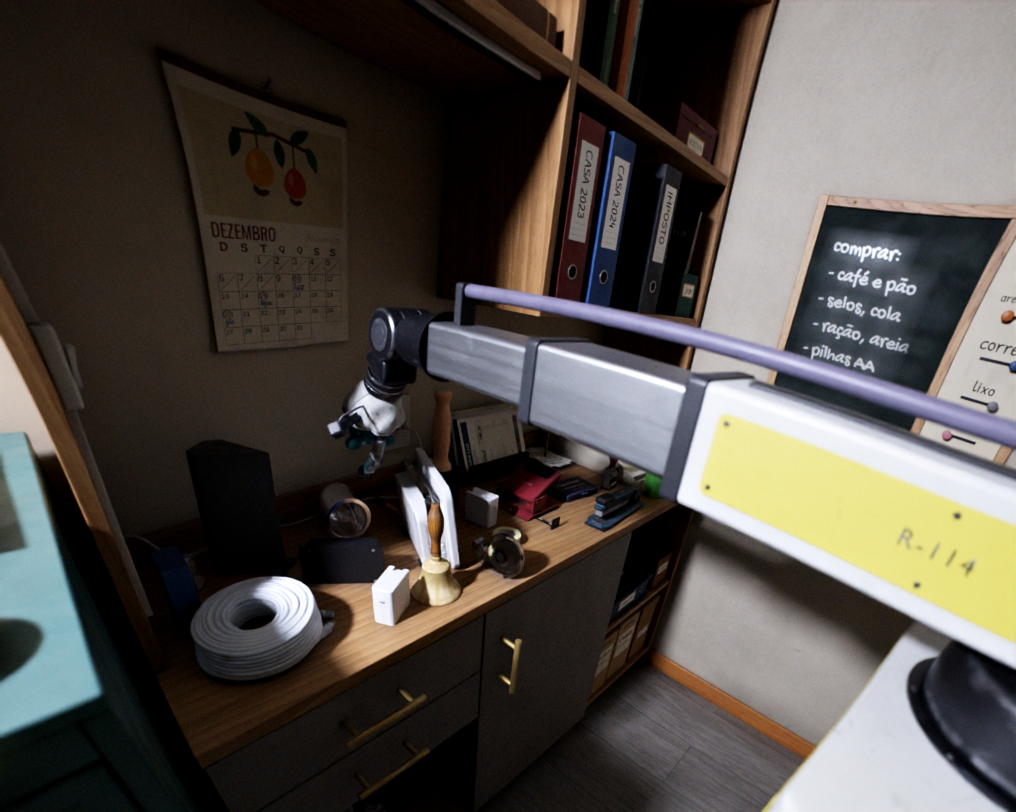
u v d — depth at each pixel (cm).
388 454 104.9
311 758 61.2
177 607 57.1
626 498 110.9
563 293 82.7
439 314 52.1
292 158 63.1
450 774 111.6
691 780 139.9
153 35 49.2
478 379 48.3
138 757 27.9
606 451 39.4
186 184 56.1
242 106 56.2
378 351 58.8
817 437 27.1
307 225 69.2
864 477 25.8
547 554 92.6
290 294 72.5
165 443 68.2
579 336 137.2
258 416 78.6
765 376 122.7
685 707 165.8
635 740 151.0
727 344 32.7
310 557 72.3
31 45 44.3
